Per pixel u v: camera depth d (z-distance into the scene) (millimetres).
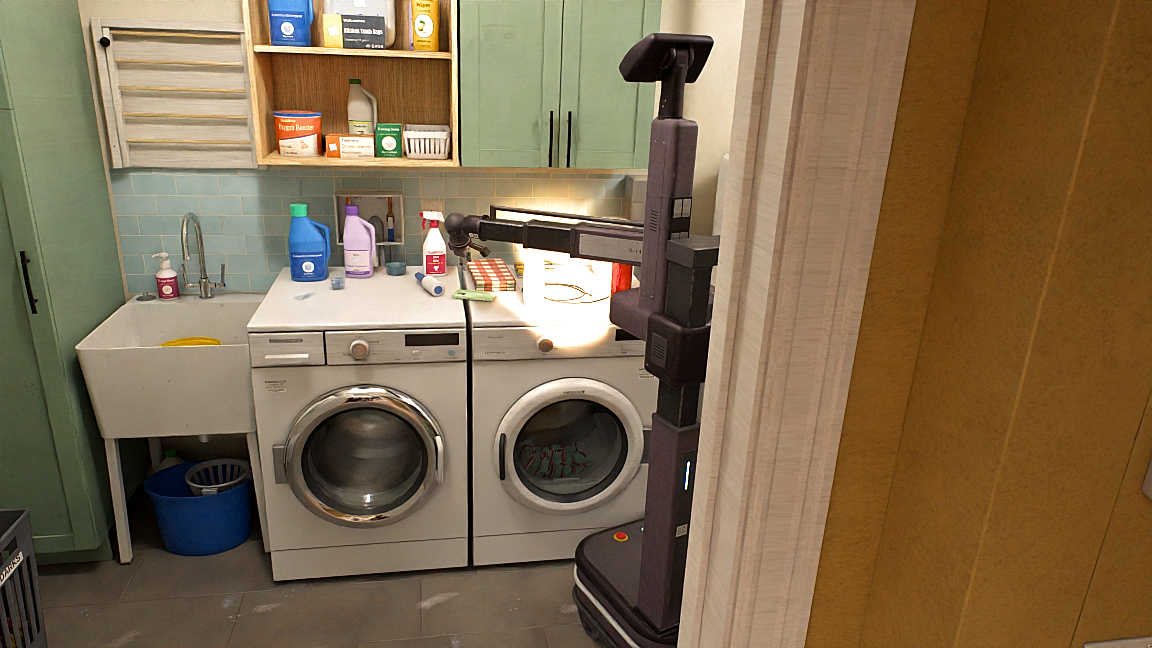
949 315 791
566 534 2910
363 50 2652
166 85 2853
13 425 2556
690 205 1939
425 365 2584
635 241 2212
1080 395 714
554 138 2845
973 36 736
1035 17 671
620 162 2918
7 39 2235
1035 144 675
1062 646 824
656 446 2101
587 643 2559
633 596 2375
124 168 2930
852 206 755
